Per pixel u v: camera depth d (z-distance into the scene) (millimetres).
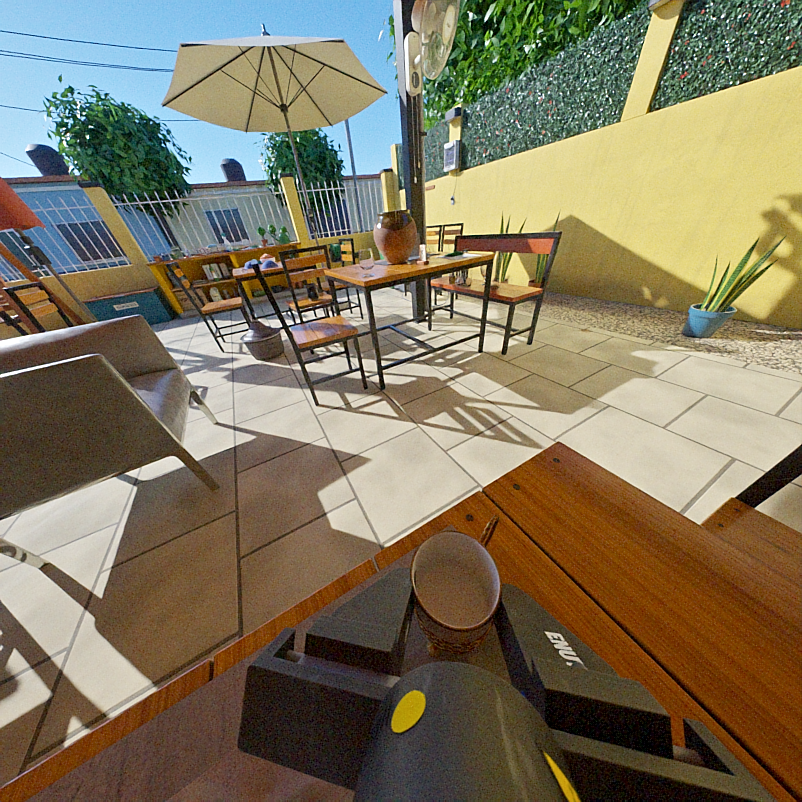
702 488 993
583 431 1301
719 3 1734
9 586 968
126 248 4018
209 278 4444
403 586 147
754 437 1161
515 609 132
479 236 2231
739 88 1762
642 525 226
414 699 67
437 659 169
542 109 2774
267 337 2389
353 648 92
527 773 52
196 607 846
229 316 4186
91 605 885
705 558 201
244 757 143
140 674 725
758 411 1286
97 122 7896
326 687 82
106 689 708
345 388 1904
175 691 172
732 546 206
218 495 1215
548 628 119
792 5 1542
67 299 3986
